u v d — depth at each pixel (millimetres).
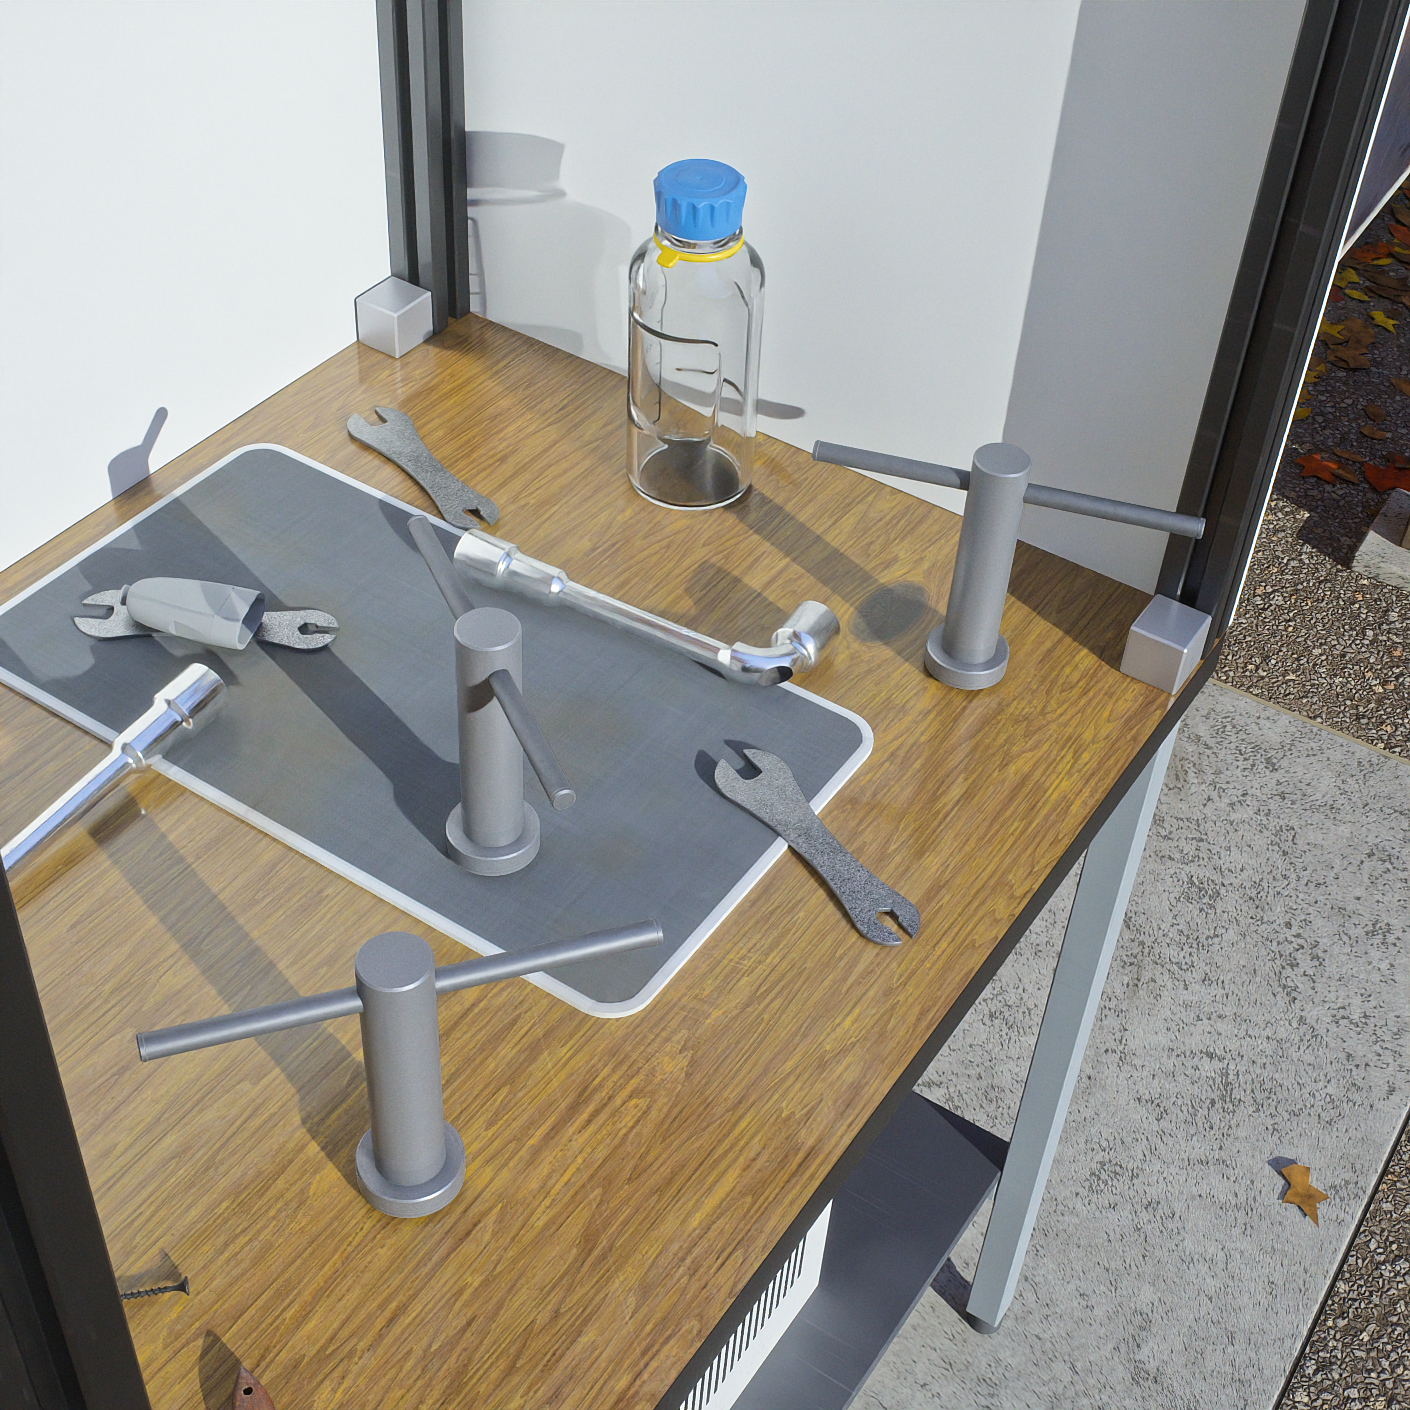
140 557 1213
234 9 1173
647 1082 951
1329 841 2212
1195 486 1137
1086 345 1174
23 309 1129
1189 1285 1786
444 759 1099
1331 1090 1957
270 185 1264
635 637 1184
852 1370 1458
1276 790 2268
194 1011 966
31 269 1122
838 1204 1562
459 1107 934
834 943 1022
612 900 1030
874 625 1211
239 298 1284
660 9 1208
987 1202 1840
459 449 1320
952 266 1195
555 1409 825
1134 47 1055
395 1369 834
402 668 1152
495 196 1369
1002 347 1207
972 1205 1569
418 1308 856
